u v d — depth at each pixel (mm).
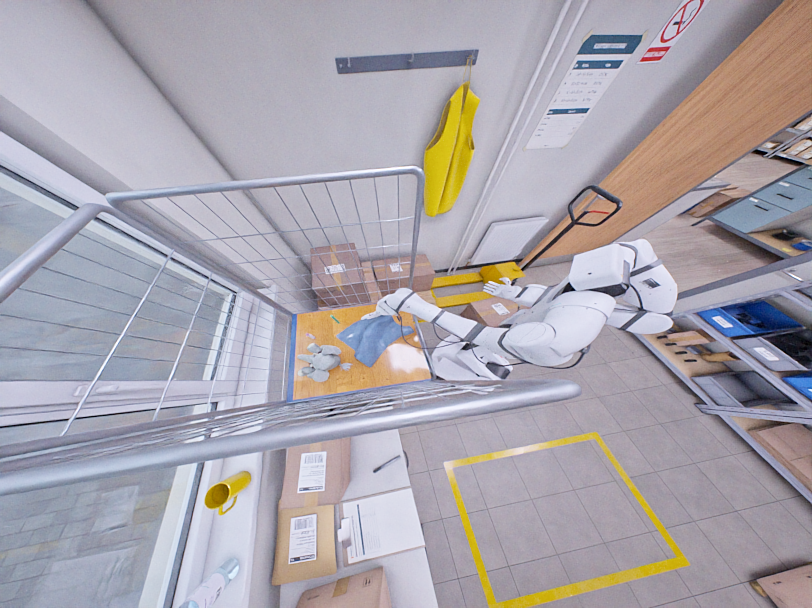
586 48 813
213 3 598
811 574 1040
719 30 826
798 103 1058
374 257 1913
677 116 1001
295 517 717
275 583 643
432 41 732
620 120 1098
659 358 1753
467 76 835
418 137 1018
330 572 653
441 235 1767
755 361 1235
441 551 1158
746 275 1433
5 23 401
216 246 812
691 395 1582
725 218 2508
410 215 1494
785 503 1231
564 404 1570
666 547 1145
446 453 1415
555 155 1229
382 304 723
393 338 968
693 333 1579
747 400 1442
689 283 2209
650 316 505
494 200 1488
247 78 744
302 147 978
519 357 448
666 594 1054
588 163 1320
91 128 498
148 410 550
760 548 1133
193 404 670
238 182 420
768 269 1348
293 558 660
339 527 724
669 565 1108
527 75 862
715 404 1442
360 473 807
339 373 905
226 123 852
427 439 1464
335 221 1434
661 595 1052
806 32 783
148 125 654
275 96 800
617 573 1097
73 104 475
